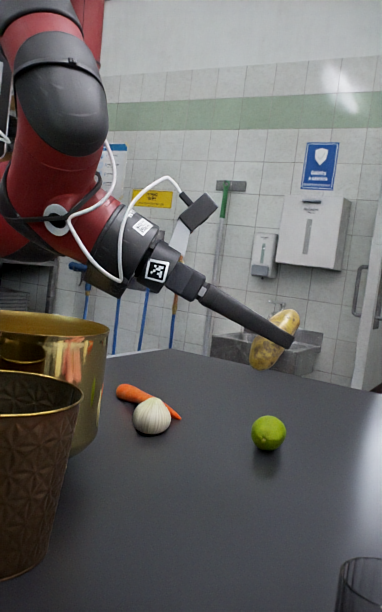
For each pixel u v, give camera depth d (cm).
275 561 56.2
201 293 58.0
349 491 77.5
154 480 72.7
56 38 49.9
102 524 59.3
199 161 272.0
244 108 259.8
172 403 112.5
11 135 325.3
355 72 233.6
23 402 58.7
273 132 252.3
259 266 244.0
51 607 44.7
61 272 318.3
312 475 81.9
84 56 51.2
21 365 61.1
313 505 71.2
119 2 298.1
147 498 67.0
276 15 252.2
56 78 48.8
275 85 251.9
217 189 265.6
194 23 274.2
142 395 106.4
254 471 80.5
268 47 254.2
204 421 102.7
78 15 75.2
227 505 67.9
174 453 83.7
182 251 62.2
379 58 228.6
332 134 238.5
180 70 277.9
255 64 257.4
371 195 230.1
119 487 69.1
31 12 50.8
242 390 132.7
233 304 57.7
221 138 265.9
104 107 51.8
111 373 133.0
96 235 58.5
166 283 60.2
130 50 294.2
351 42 234.9
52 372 62.4
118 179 297.4
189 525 61.5
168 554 54.9
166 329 281.5
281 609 48.3
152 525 60.5
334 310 237.8
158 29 285.2
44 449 47.0
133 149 292.5
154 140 285.7
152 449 84.2
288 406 122.5
